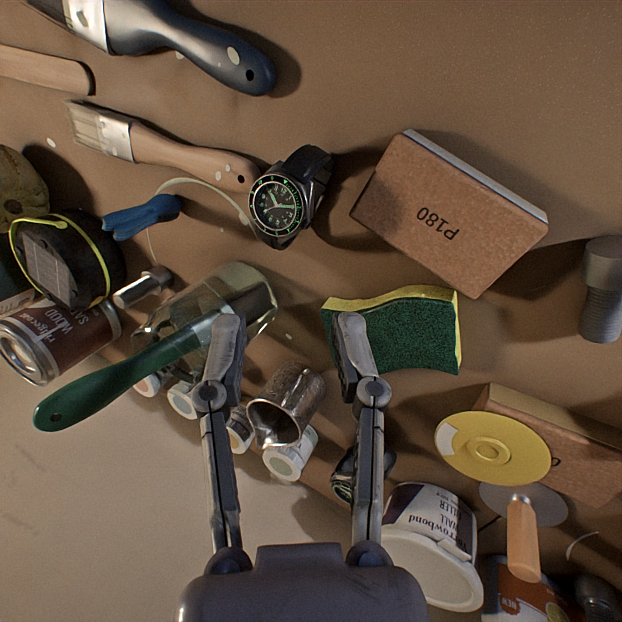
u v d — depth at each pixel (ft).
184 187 1.110
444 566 1.104
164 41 0.844
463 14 0.626
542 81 0.623
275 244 0.835
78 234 1.297
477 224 0.703
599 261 0.641
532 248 0.758
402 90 0.721
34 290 1.791
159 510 1.546
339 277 1.019
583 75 0.600
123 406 1.880
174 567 1.408
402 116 0.744
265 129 0.895
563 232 0.719
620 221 0.672
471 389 1.006
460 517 1.192
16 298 1.727
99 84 1.058
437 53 0.667
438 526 1.144
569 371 0.855
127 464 1.663
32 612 1.247
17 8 1.056
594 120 0.620
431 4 0.638
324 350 1.190
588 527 1.064
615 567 1.094
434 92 0.699
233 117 0.917
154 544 1.450
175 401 1.470
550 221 0.720
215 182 0.989
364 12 0.686
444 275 0.786
